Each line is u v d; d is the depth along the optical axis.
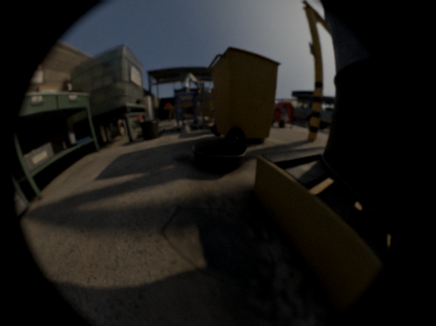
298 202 0.183
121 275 0.131
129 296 0.094
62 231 0.141
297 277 0.128
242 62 0.576
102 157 0.872
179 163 0.658
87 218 0.243
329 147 0.223
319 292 0.071
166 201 0.378
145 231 0.260
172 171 0.573
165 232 0.266
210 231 0.275
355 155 0.114
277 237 0.236
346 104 0.120
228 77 0.642
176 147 0.949
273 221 0.276
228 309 0.100
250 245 0.228
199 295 0.129
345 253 0.063
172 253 0.213
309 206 0.154
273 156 0.304
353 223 0.165
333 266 0.075
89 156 0.980
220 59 0.650
